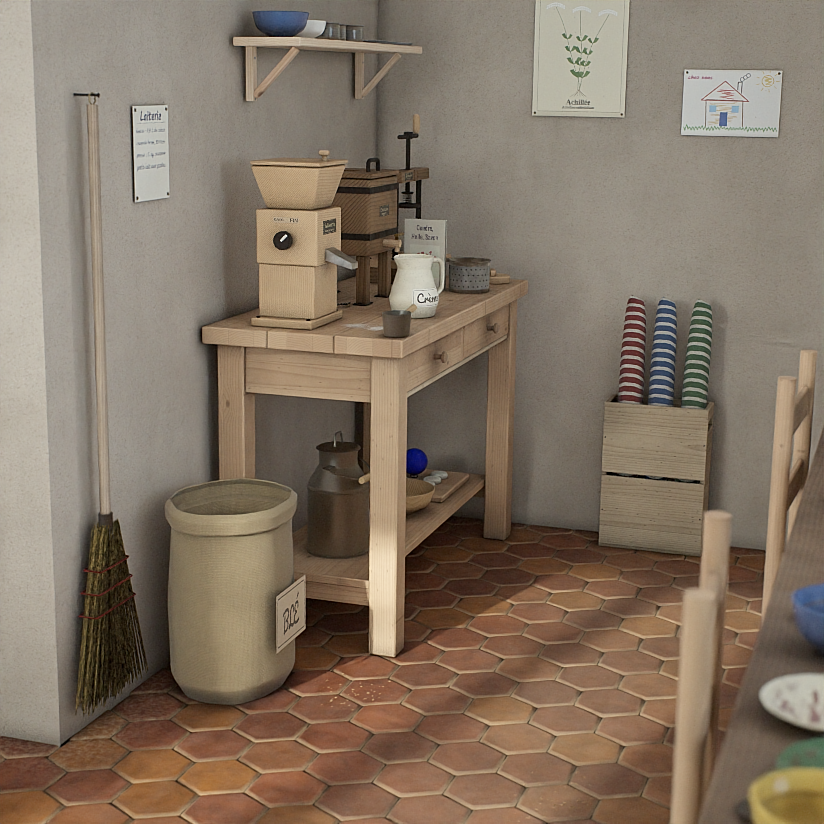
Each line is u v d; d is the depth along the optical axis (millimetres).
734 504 4889
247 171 4084
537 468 5084
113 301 3455
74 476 3354
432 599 4378
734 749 1665
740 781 1589
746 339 4768
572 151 4826
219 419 3950
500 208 4941
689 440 4737
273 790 3191
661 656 3968
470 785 3227
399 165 5021
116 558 3444
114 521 3433
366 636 4080
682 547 4815
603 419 4972
